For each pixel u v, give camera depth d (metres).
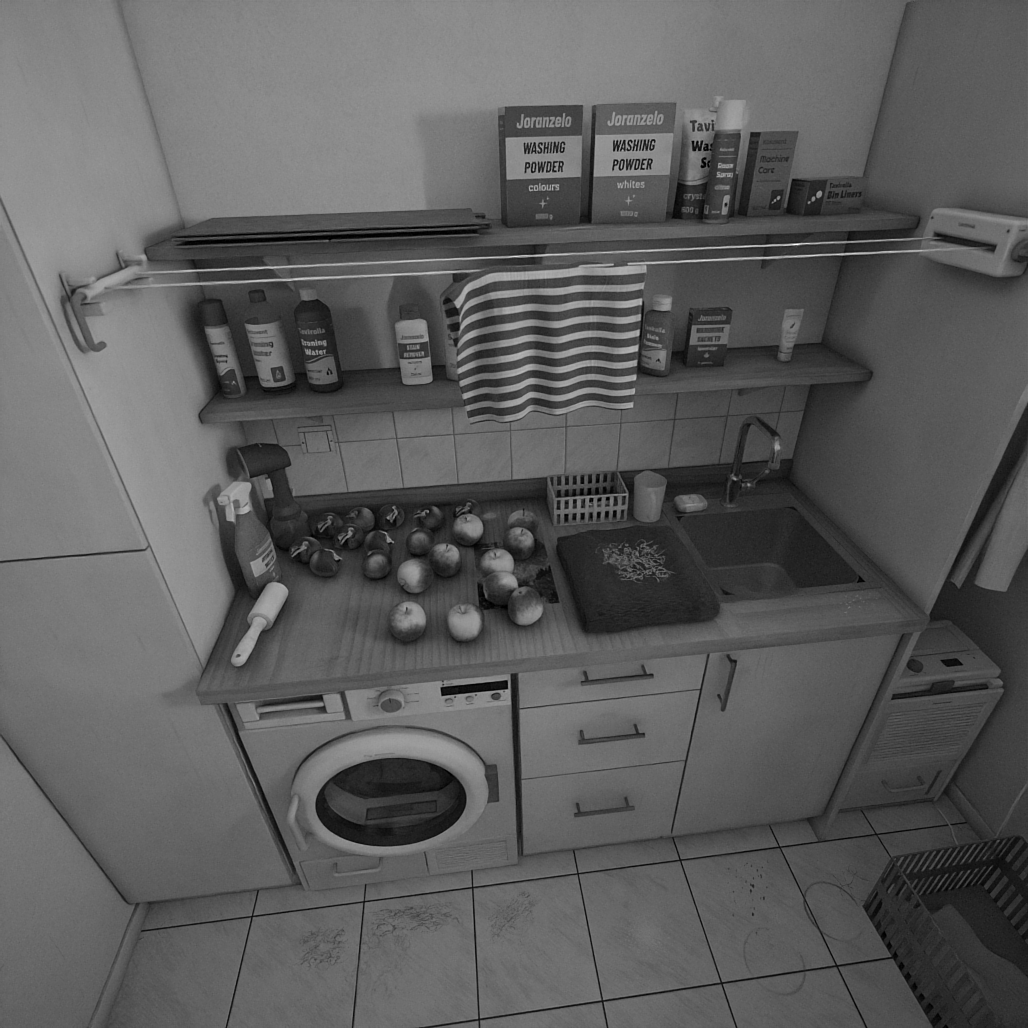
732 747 1.507
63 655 1.115
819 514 1.613
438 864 1.677
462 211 1.249
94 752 1.260
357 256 1.339
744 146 1.310
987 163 1.054
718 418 1.656
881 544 1.403
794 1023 1.419
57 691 1.159
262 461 1.375
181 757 1.298
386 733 1.326
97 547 1.002
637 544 1.420
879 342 1.356
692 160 1.195
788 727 1.489
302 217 1.222
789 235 1.319
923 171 1.194
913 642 1.340
